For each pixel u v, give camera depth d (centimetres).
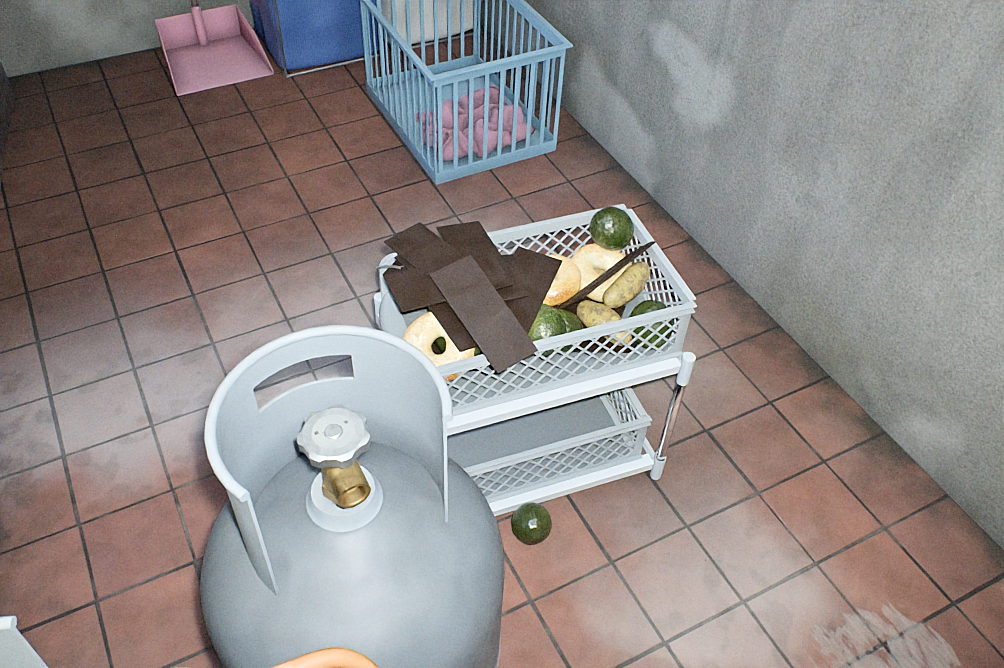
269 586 83.2
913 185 146.9
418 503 88.8
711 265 201.8
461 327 126.0
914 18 136.8
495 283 128.6
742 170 184.6
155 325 183.9
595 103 228.7
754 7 166.6
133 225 205.0
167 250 199.5
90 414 167.9
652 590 146.9
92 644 137.9
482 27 272.5
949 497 161.2
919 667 139.5
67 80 245.1
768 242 184.5
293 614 82.8
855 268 164.6
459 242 135.3
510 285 128.9
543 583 147.1
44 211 207.4
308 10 240.7
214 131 231.1
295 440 92.1
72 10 241.4
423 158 220.8
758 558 151.5
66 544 149.4
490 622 91.1
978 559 152.8
